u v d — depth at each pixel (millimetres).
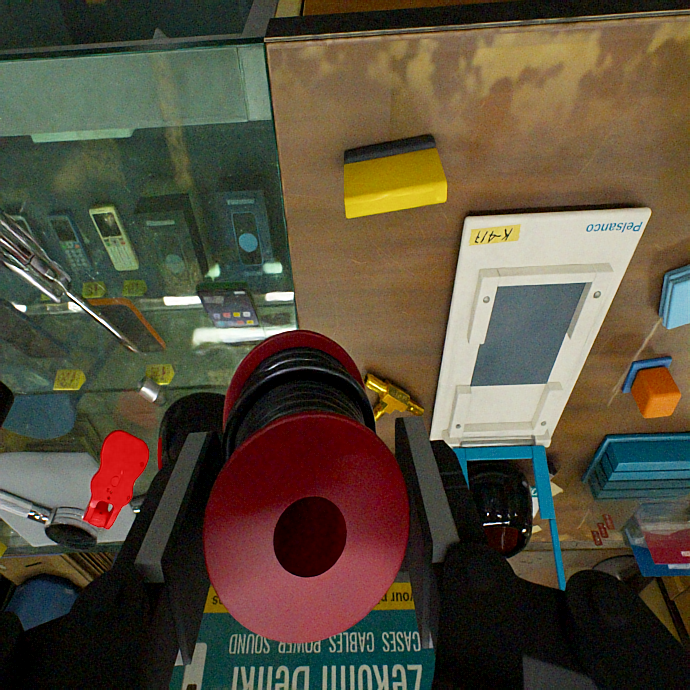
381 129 289
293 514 107
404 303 379
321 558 96
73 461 528
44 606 1910
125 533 645
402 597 2829
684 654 59
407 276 361
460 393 421
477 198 319
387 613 2780
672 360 421
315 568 94
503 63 265
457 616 66
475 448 459
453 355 402
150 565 79
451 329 383
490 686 58
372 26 259
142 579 75
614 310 383
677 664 58
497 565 72
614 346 410
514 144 295
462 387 425
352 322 393
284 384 105
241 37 279
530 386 428
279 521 101
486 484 498
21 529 638
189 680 2629
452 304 367
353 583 94
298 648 2695
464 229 324
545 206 322
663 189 314
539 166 304
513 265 341
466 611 66
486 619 65
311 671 2623
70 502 590
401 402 435
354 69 267
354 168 285
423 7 274
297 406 95
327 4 311
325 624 96
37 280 357
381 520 91
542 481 446
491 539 561
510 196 318
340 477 87
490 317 372
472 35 256
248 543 88
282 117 284
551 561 3023
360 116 284
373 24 261
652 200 319
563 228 321
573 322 370
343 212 326
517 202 321
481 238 326
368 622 2757
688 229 334
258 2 319
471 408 449
